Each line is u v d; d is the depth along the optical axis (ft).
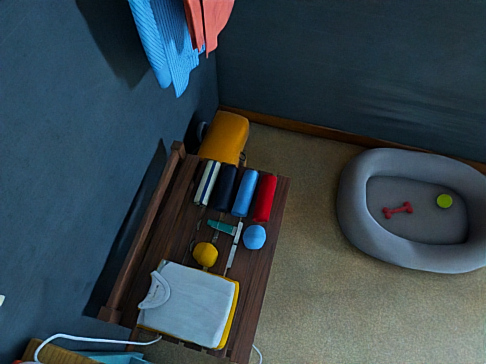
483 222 4.499
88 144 2.288
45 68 1.721
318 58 4.364
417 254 4.448
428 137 5.068
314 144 5.715
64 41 1.806
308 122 5.577
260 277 3.061
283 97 5.213
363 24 3.756
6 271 1.792
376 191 5.063
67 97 1.952
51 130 1.887
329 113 5.239
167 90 3.426
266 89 5.160
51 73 1.773
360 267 4.721
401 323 4.359
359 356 4.185
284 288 4.603
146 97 2.992
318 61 4.407
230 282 2.814
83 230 2.490
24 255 1.908
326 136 5.711
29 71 1.621
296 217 5.093
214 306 2.751
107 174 2.647
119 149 2.742
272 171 5.475
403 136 5.213
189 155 3.690
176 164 3.700
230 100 5.632
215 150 4.126
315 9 3.761
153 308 2.753
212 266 3.114
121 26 2.312
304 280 4.649
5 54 1.461
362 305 4.478
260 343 4.279
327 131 5.586
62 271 2.336
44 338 2.295
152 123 3.265
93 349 3.139
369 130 5.321
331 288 4.592
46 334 2.308
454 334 4.279
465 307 4.435
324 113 5.272
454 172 4.809
